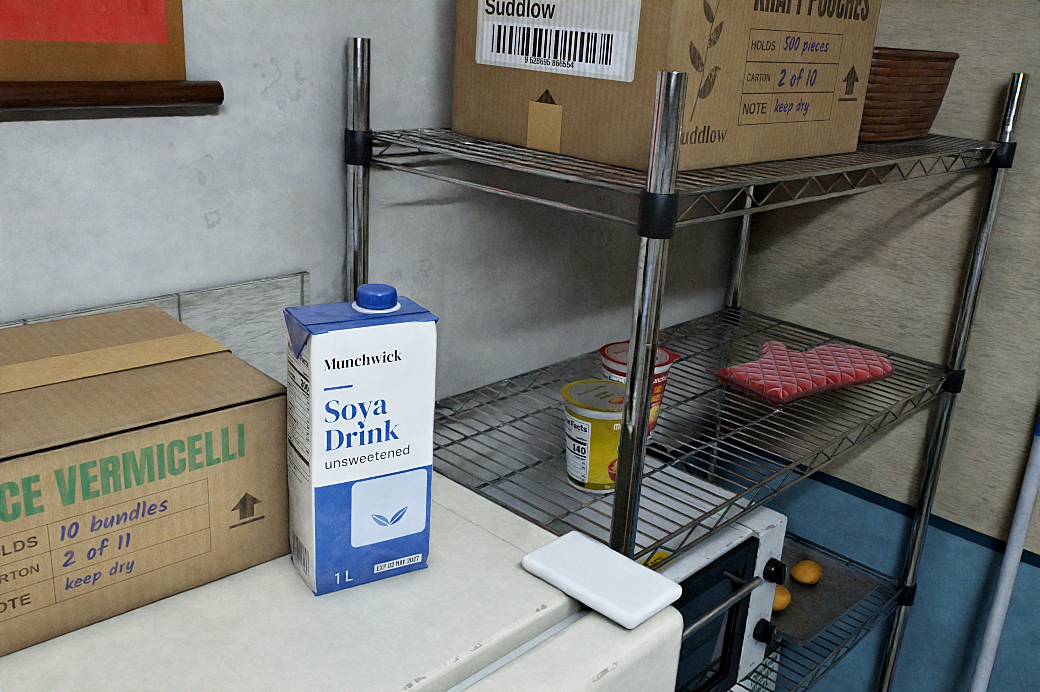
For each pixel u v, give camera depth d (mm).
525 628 632
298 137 1050
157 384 635
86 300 926
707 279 1763
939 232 1558
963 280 1547
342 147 1096
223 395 624
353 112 1054
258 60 991
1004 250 1496
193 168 970
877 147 1253
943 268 1565
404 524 657
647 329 836
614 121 931
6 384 616
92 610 593
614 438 1030
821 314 1730
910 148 1267
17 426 561
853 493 1755
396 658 585
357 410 610
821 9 1034
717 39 917
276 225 1059
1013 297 1500
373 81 1103
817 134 1101
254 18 975
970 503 1610
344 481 622
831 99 1102
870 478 1727
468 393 1319
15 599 557
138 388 626
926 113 1370
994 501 1582
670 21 865
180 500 613
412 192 1190
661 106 777
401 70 1128
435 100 1177
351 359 597
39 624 572
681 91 773
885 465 1702
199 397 619
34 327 723
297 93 1034
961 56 1483
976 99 1481
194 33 934
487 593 657
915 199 1574
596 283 1518
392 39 1106
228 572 654
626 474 883
